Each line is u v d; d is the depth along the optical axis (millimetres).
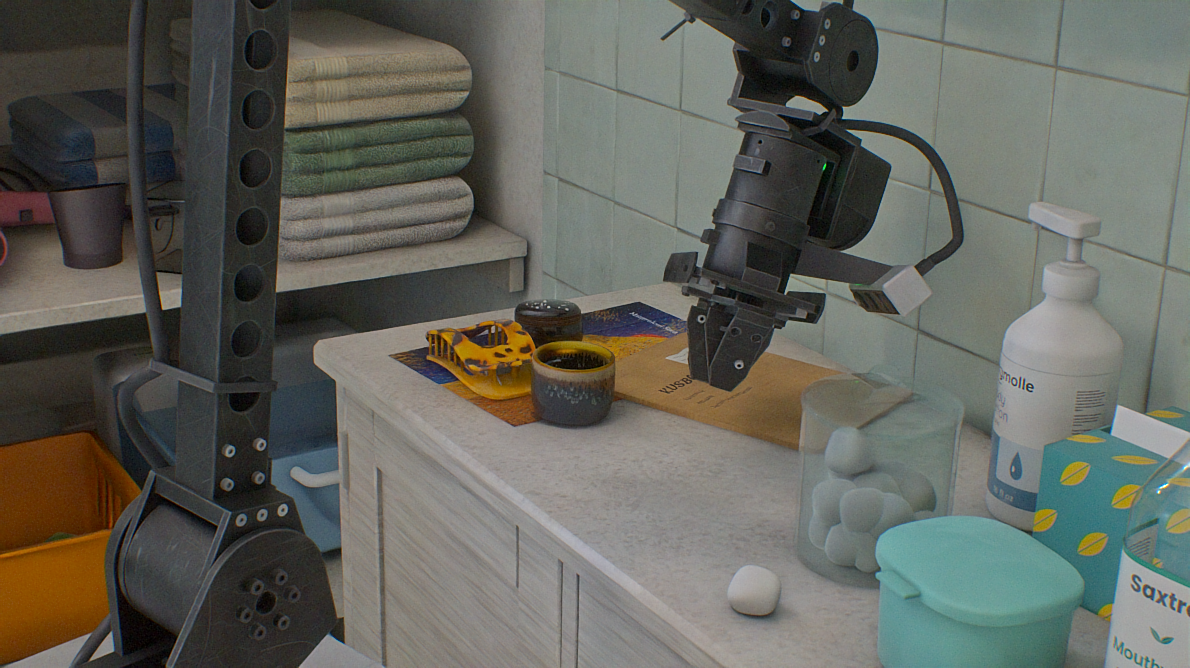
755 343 1012
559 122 1657
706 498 1037
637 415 1169
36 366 2254
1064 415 964
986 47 1129
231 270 742
